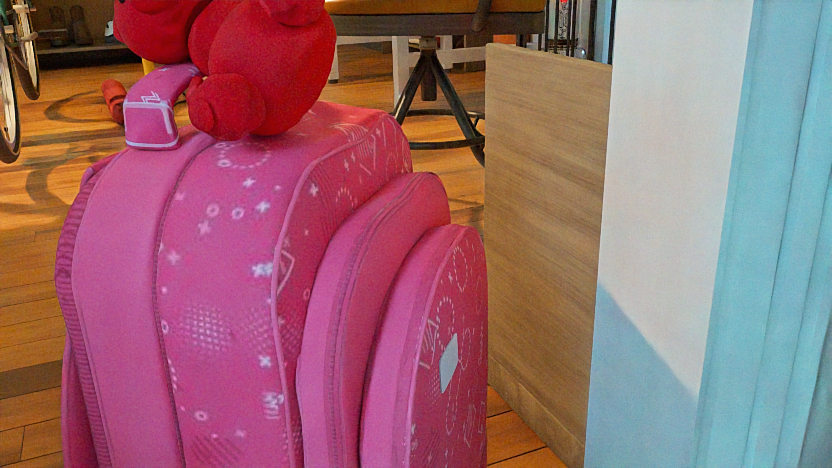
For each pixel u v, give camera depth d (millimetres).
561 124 726
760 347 436
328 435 443
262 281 417
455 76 3491
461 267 539
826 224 420
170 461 477
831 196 414
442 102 2892
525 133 793
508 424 912
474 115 1683
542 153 768
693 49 402
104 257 442
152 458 481
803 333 447
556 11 1831
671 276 450
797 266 421
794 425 467
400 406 450
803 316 445
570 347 781
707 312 427
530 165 794
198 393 445
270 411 445
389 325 469
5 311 1249
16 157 1930
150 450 479
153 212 437
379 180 559
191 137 487
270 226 422
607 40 3393
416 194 551
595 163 684
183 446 471
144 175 460
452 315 512
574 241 739
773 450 474
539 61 744
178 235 429
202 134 488
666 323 462
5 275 1395
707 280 422
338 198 481
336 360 428
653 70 434
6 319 1221
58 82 3659
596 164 683
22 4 2749
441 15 1278
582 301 744
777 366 445
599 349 537
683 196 429
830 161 404
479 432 656
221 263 422
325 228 465
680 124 421
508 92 812
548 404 847
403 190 545
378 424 454
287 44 438
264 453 458
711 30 388
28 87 2674
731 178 395
